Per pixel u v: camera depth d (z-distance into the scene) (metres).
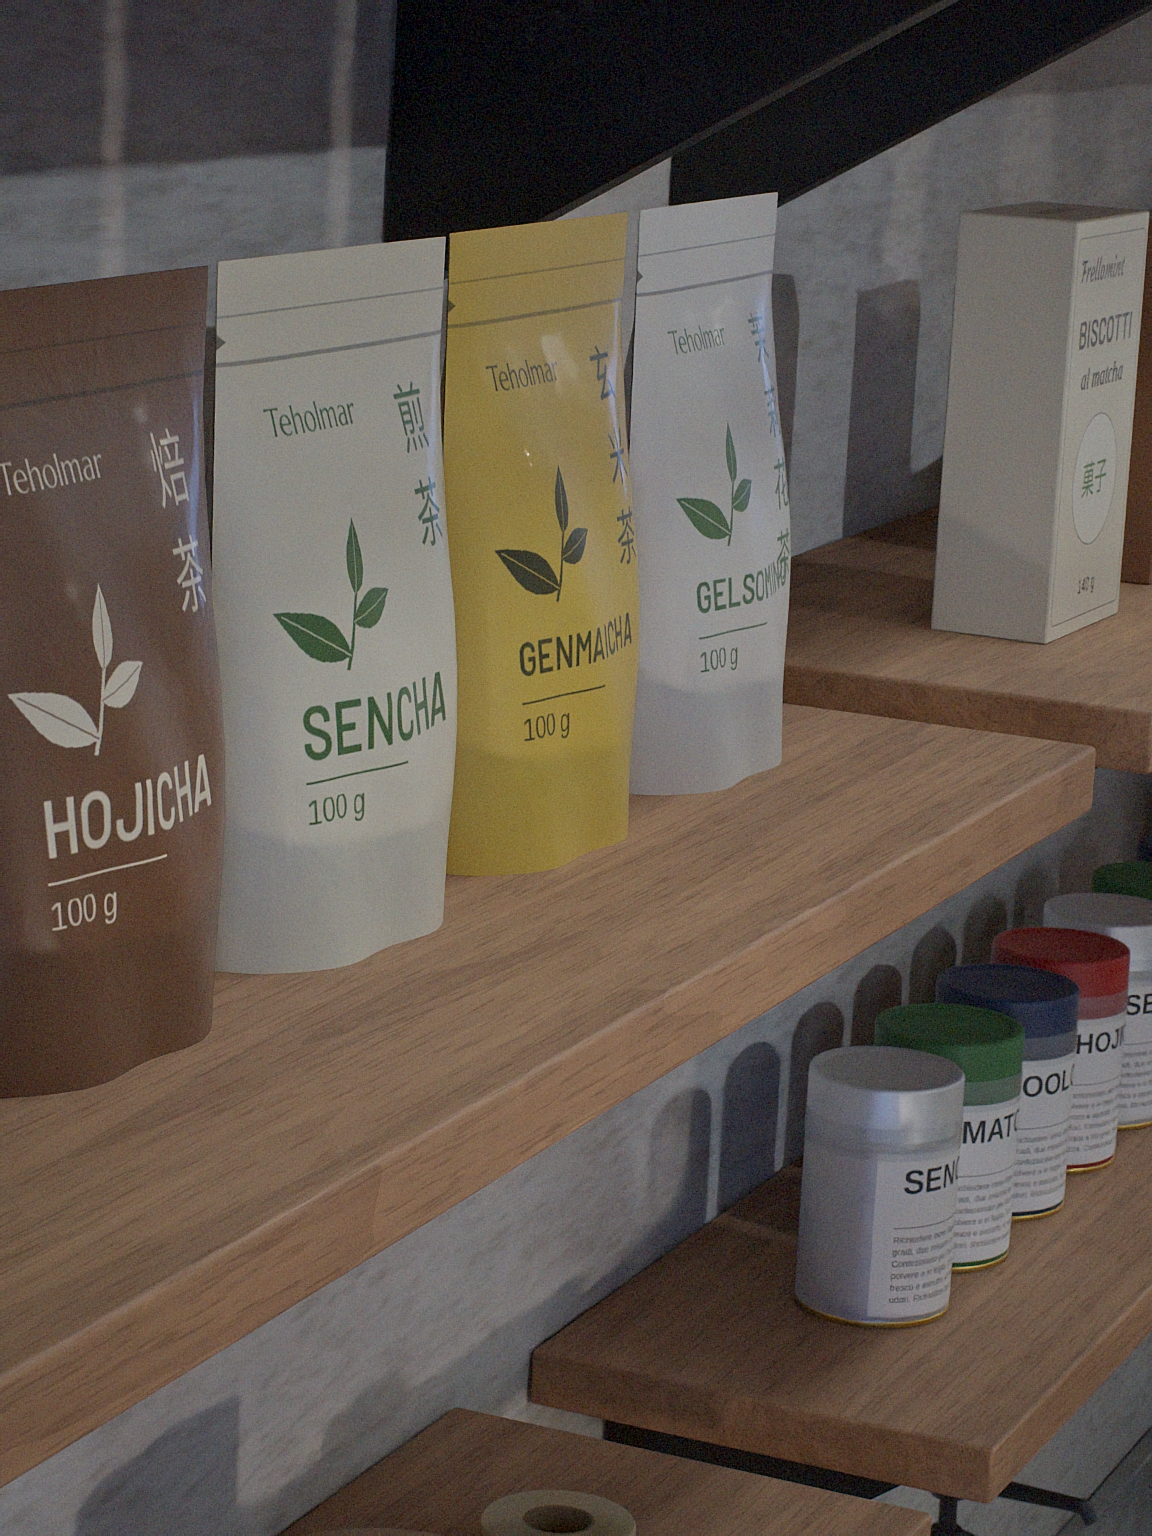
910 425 1.892
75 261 1.186
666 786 1.280
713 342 1.286
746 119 1.569
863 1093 1.637
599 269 1.213
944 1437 1.542
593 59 1.321
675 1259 1.727
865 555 1.773
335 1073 0.965
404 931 1.087
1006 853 1.309
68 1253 0.830
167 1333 0.819
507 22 1.332
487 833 1.161
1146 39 2.162
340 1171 0.892
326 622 1.042
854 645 1.557
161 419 0.975
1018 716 1.477
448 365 1.129
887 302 1.840
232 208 1.269
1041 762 1.359
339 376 1.059
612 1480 1.483
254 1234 0.850
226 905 1.044
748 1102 1.812
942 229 1.897
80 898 0.934
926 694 1.491
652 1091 1.702
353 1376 1.466
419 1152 0.920
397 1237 0.915
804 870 1.191
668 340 1.257
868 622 1.608
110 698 0.937
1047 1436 1.600
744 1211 1.795
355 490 1.058
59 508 0.927
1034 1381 1.605
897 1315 1.656
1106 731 1.463
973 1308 1.685
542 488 1.160
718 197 1.580
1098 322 1.582
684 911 1.136
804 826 1.247
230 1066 0.966
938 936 2.036
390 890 1.078
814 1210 1.662
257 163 1.280
